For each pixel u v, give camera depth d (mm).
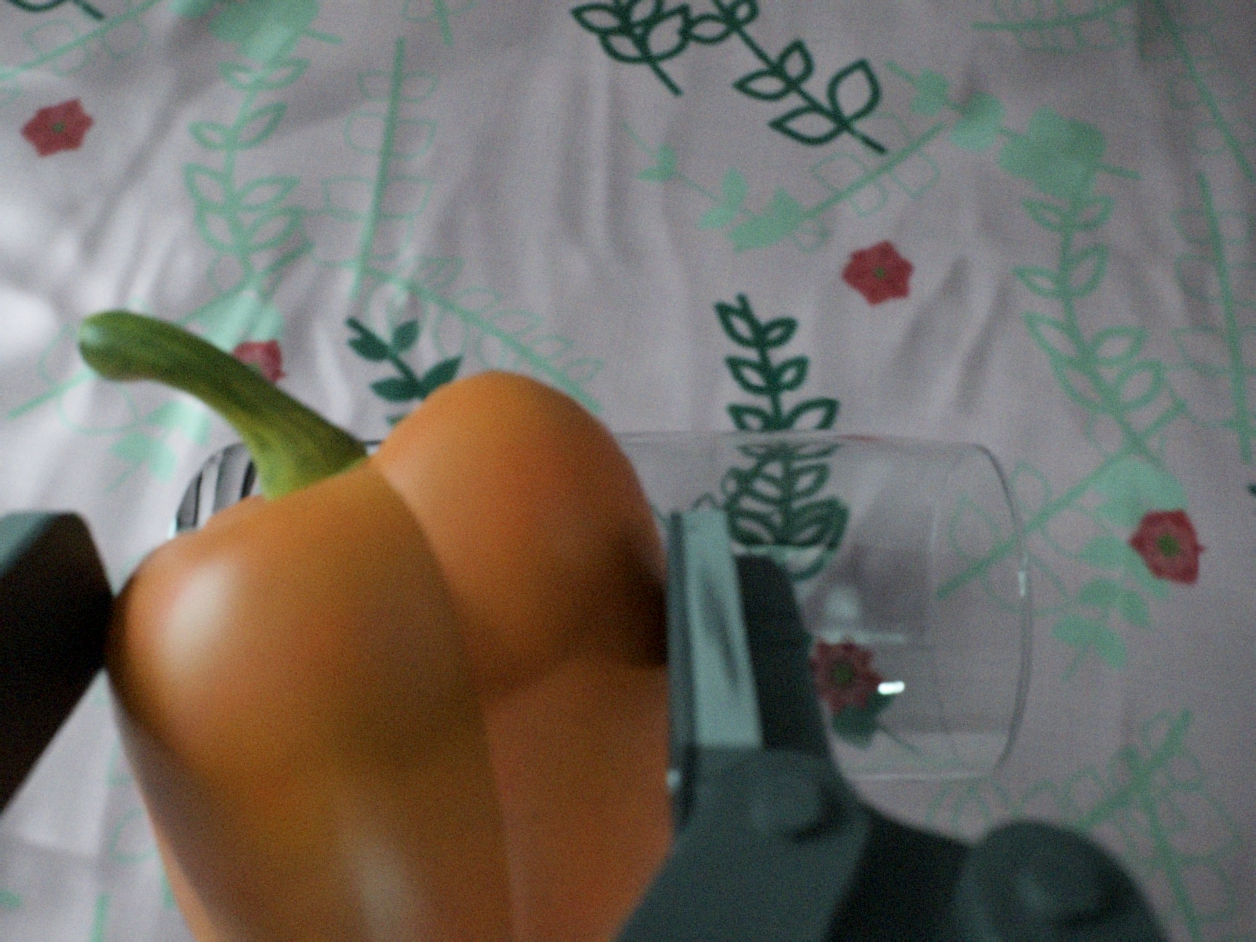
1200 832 231
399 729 94
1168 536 256
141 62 304
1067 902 61
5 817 229
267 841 92
